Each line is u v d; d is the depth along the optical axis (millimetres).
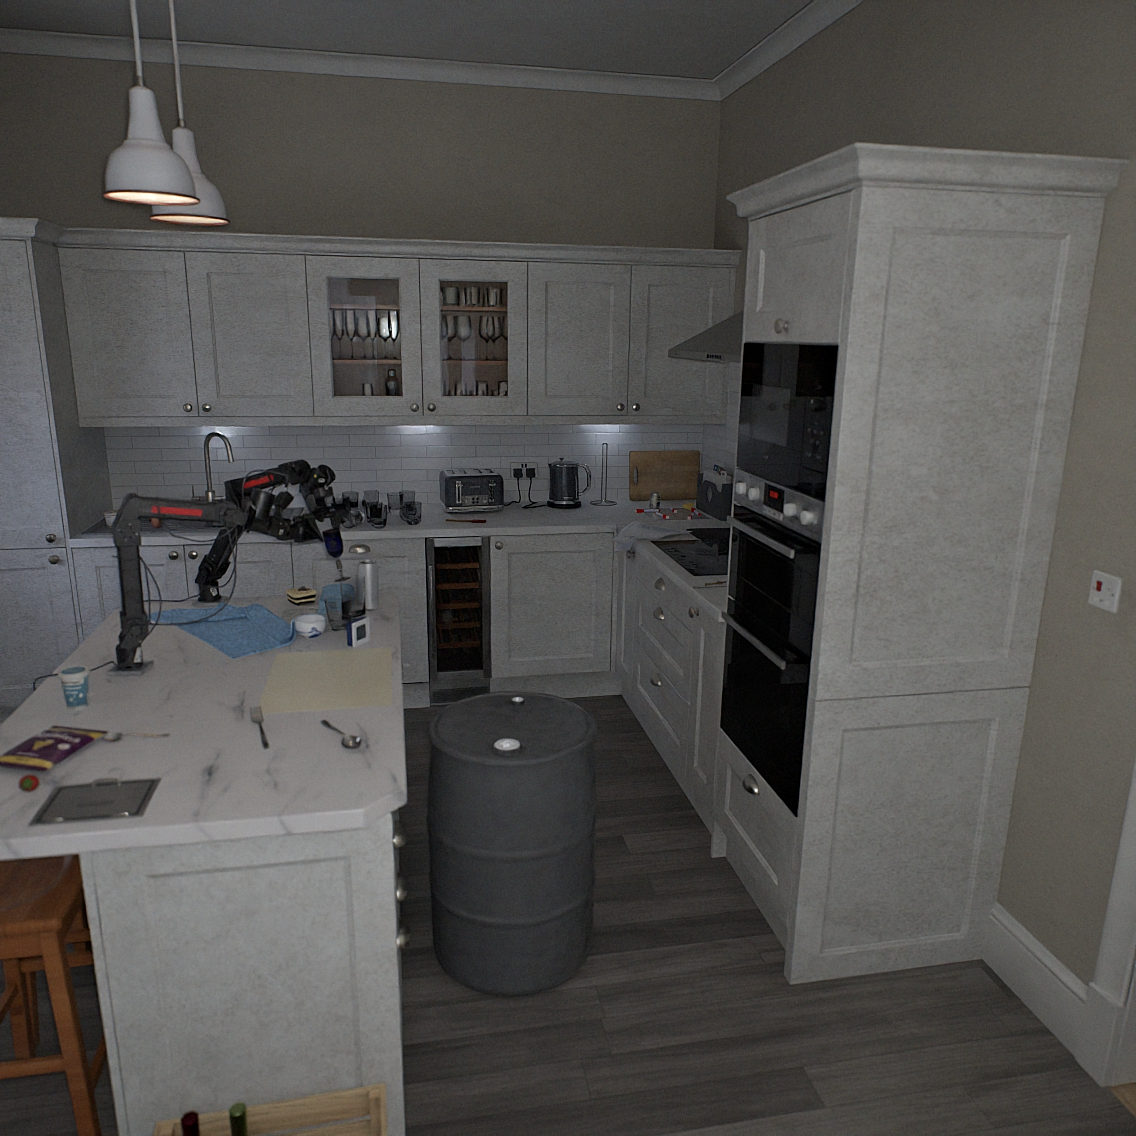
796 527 2382
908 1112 2119
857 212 2021
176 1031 1780
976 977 2571
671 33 3732
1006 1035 2358
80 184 4042
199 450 4419
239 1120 1729
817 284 2239
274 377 4093
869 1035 2351
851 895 2504
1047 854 2391
